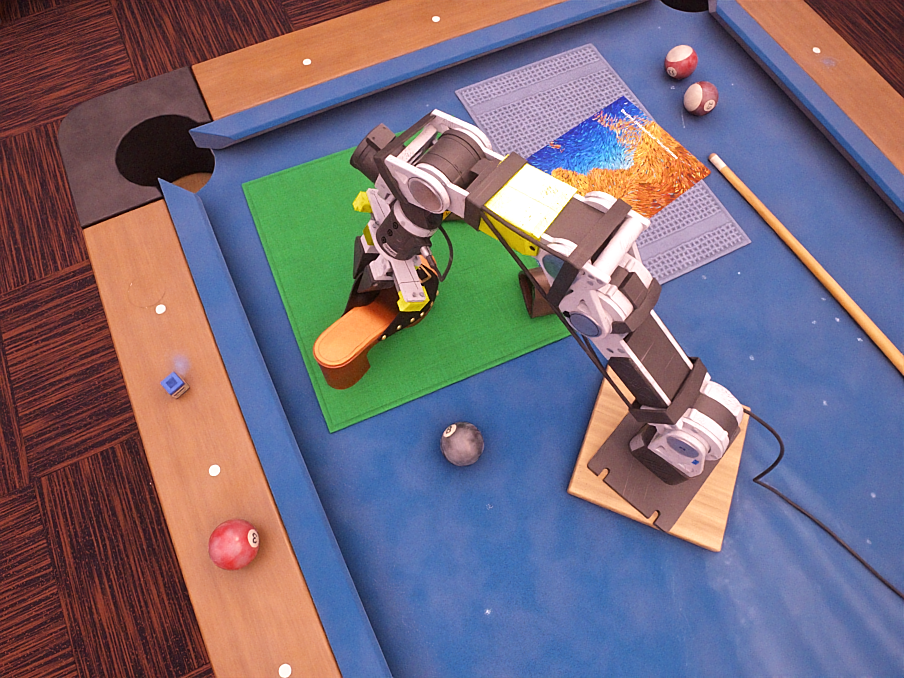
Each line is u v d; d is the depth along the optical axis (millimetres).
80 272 1715
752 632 686
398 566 710
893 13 2231
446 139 545
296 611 649
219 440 723
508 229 518
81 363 1604
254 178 930
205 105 936
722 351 827
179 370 758
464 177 541
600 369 600
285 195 914
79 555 1410
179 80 951
